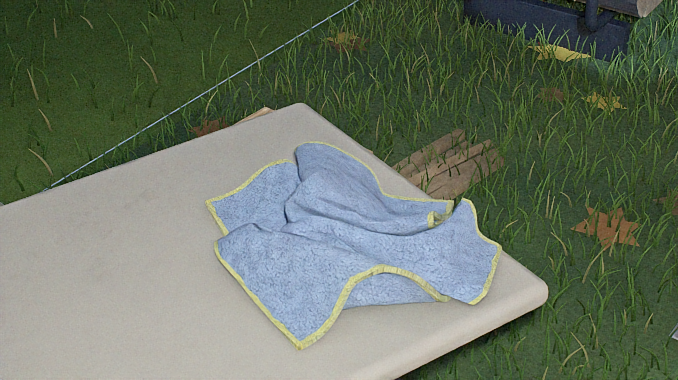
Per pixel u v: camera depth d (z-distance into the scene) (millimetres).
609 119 1870
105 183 943
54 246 870
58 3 2311
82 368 752
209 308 800
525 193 1698
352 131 1869
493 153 1770
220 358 756
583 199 1680
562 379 1359
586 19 1941
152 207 910
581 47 2065
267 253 788
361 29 2196
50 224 895
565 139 1796
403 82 2007
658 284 1506
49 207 915
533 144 1816
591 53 2040
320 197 808
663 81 1928
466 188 1710
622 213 1643
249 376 740
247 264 803
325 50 2060
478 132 1853
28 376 747
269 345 765
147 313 798
